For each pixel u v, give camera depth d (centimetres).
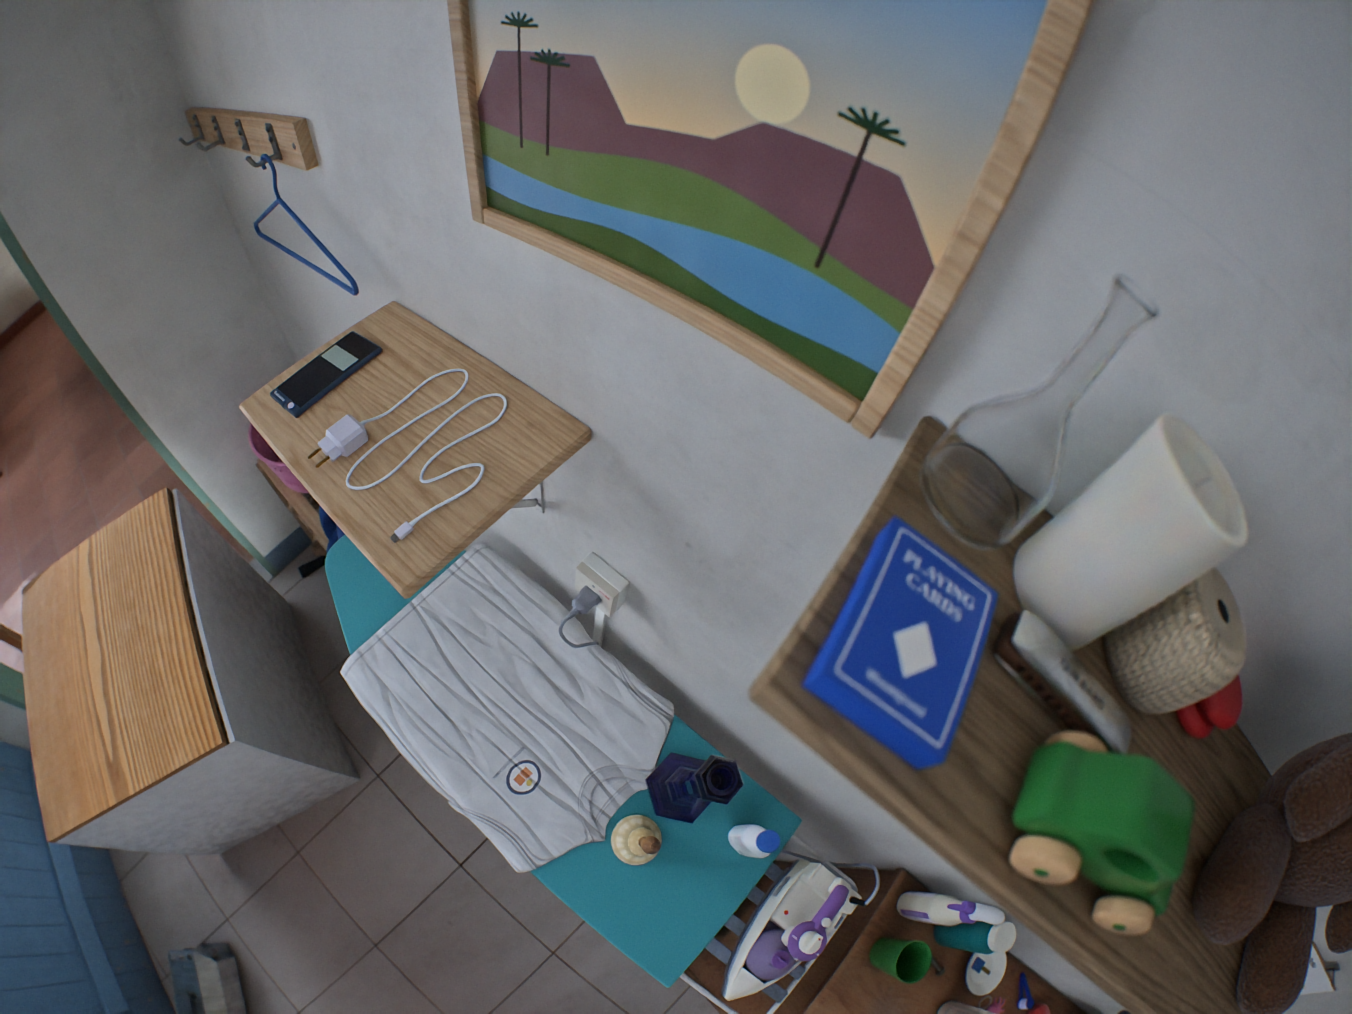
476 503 52.9
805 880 67.6
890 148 18.5
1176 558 12.8
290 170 63.5
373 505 52.8
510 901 142.7
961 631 19.3
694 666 82.1
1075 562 17.9
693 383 42.3
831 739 19.2
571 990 129.0
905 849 69.4
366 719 169.1
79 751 85.0
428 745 84.6
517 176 37.2
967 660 18.6
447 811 155.8
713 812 80.1
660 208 31.2
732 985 64.1
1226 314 10.5
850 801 73.0
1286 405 9.3
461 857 148.9
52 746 84.5
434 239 52.9
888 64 15.4
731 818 79.5
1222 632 13.2
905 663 18.7
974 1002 59.3
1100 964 12.6
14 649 171.2
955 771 18.2
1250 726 16.2
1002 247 18.4
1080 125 11.4
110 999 88.0
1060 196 14.4
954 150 16.3
